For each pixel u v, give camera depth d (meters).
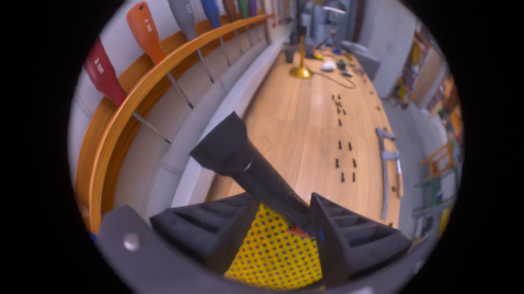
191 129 0.237
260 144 0.381
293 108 0.440
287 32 0.744
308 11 2.592
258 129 0.410
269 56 0.459
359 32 1.056
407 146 1.033
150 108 0.118
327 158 0.330
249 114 0.451
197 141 0.263
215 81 0.272
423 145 0.918
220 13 0.175
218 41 0.203
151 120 0.137
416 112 1.294
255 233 0.251
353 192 0.267
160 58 0.084
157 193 0.158
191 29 0.103
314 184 0.300
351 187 0.275
